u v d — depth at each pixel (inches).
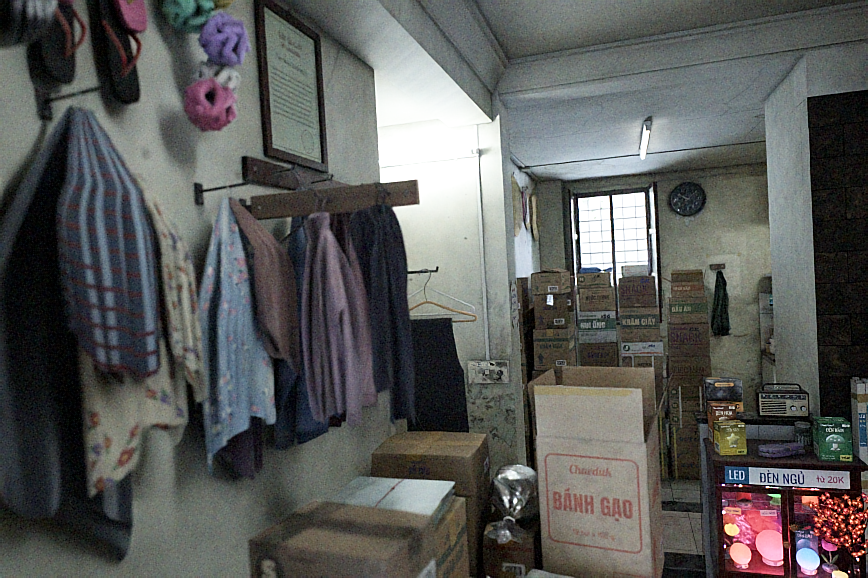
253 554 38.90
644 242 323.11
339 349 52.78
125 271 37.22
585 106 141.76
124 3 43.40
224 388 46.42
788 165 128.09
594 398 62.86
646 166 238.05
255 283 51.51
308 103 72.53
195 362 43.07
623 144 190.52
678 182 254.88
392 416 53.13
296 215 56.22
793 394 116.88
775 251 142.68
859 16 107.28
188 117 52.53
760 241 246.21
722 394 120.34
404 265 50.85
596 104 140.53
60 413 36.95
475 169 132.54
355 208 54.30
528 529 69.92
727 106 149.47
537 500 72.46
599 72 123.26
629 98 136.97
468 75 111.39
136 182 38.84
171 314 41.02
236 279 48.48
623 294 195.62
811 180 113.40
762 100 145.55
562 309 166.13
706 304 189.01
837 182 112.11
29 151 38.23
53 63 38.63
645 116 155.02
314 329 53.07
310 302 54.80
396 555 36.03
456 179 133.98
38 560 37.54
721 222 250.40
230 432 49.32
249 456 55.00
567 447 64.66
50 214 36.45
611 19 107.15
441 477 71.52
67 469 37.72
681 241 255.50
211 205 54.92
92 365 36.17
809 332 118.96
